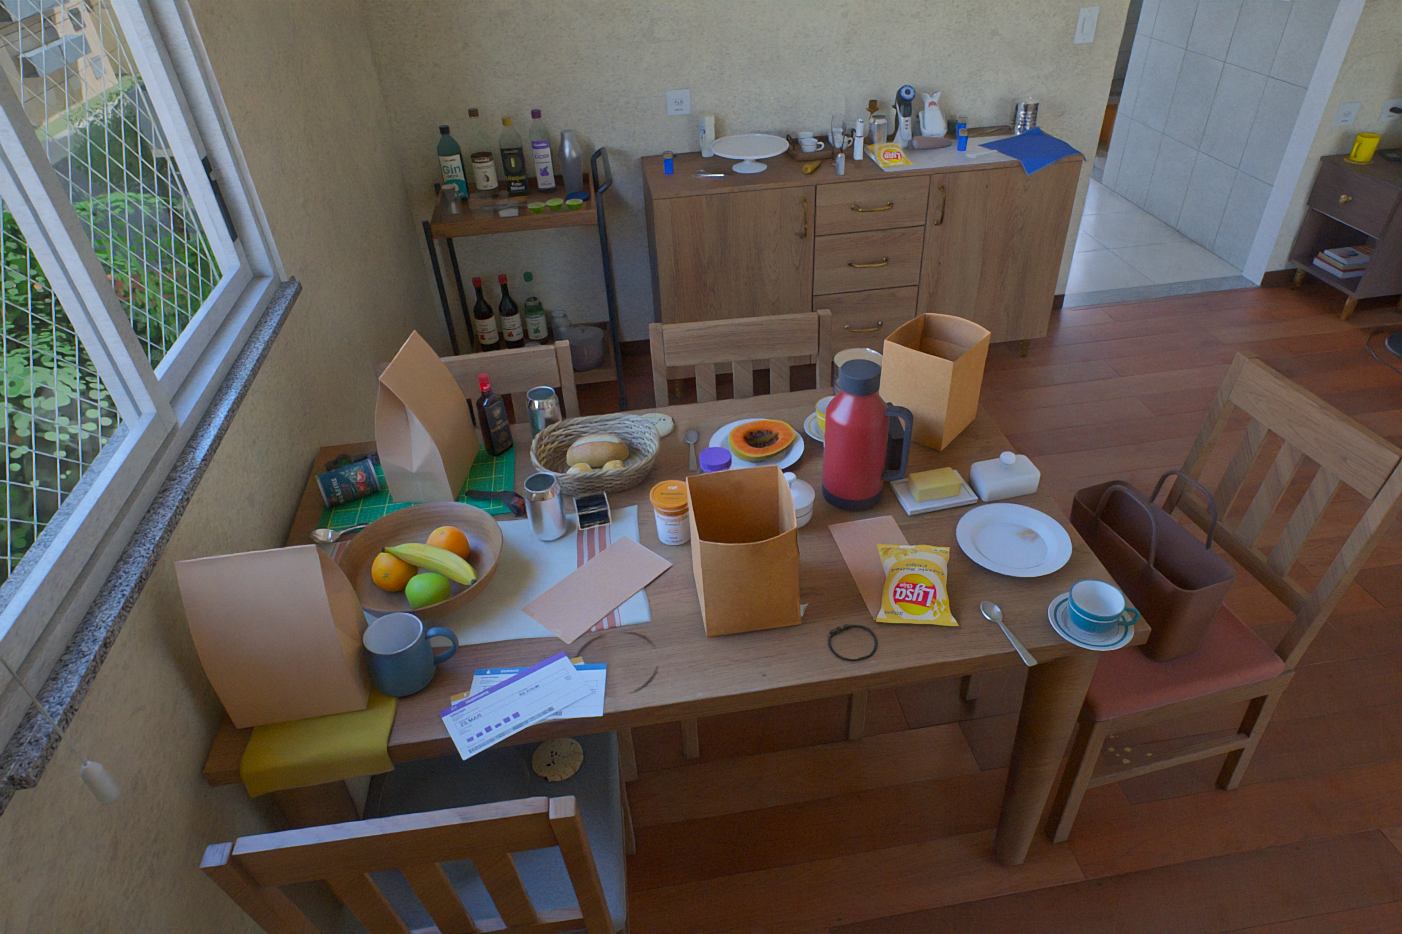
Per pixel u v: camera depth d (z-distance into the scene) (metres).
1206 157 4.228
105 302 1.177
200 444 1.327
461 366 1.831
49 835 0.914
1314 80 3.533
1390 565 2.488
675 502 1.484
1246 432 1.724
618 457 1.718
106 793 0.921
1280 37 3.711
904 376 1.699
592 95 3.029
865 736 2.090
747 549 1.235
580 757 1.527
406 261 2.970
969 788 1.966
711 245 2.976
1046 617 1.365
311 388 1.875
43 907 0.894
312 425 1.853
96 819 0.991
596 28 2.908
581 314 3.504
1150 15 4.509
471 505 1.526
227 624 1.151
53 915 0.907
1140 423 3.109
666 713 1.270
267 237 1.756
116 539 1.117
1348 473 1.521
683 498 1.492
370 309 2.433
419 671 1.265
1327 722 2.072
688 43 2.981
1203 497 2.763
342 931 1.305
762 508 1.419
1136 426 3.095
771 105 3.145
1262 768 1.980
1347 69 3.419
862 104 3.195
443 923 1.154
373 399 2.351
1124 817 1.895
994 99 3.262
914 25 3.064
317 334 1.958
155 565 1.133
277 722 1.245
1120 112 4.852
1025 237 3.148
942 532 1.537
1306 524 1.612
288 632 1.168
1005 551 1.484
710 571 1.272
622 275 3.435
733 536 1.445
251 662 1.176
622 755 1.950
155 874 1.089
